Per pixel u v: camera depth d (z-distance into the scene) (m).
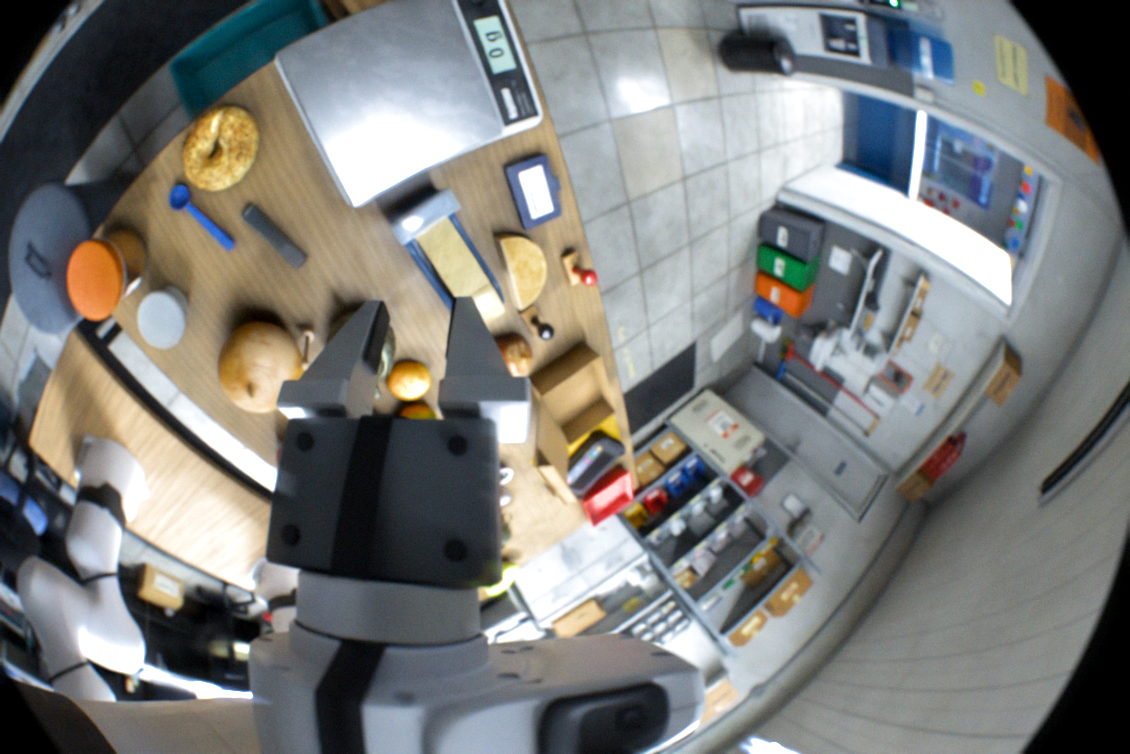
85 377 0.228
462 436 0.100
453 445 0.097
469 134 0.374
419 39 0.265
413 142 0.349
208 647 1.208
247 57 0.418
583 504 1.128
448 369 0.121
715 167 1.755
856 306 2.052
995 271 0.875
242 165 0.264
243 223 0.324
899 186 1.893
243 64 0.425
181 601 1.273
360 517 0.080
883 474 2.286
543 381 0.726
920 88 0.591
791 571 1.921
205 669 1.164
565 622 2.255
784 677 1.644
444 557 0.082
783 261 2.259
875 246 1.619
